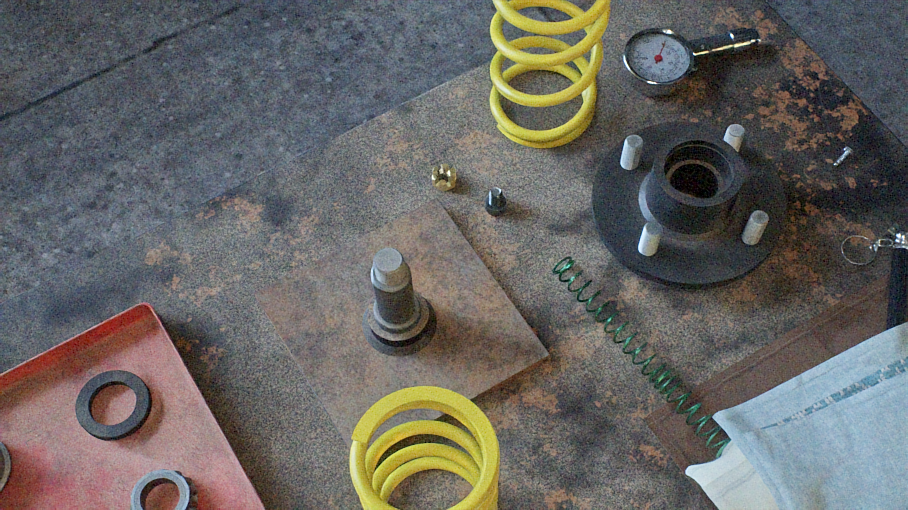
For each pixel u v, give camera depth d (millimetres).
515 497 763
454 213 860
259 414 793
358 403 782
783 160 873
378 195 868
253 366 809
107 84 1951
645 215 820
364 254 833
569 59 780
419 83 1934
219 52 1974
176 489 769
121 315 807
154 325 823
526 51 924
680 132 851
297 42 1979
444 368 792
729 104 896
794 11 1980
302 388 801
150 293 837
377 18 1998
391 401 635
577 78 902
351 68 1952
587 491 763
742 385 792
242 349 815
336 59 1961
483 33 1977
